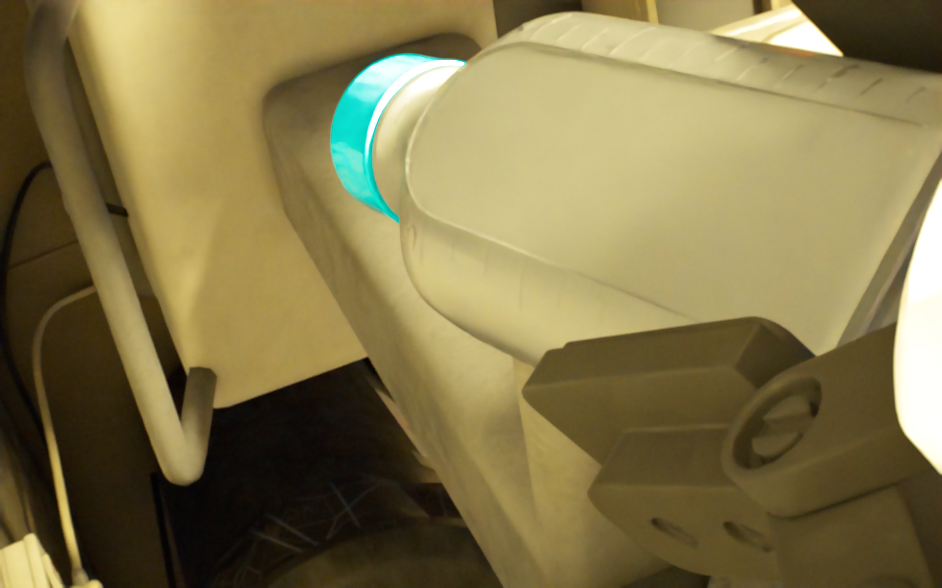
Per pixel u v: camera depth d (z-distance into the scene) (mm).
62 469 1551
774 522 122
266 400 1418
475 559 1264
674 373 135
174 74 929
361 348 1100
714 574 153
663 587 561
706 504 137
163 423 929
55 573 1087
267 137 947
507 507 647
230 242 1009
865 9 179
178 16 910
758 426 126
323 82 937
